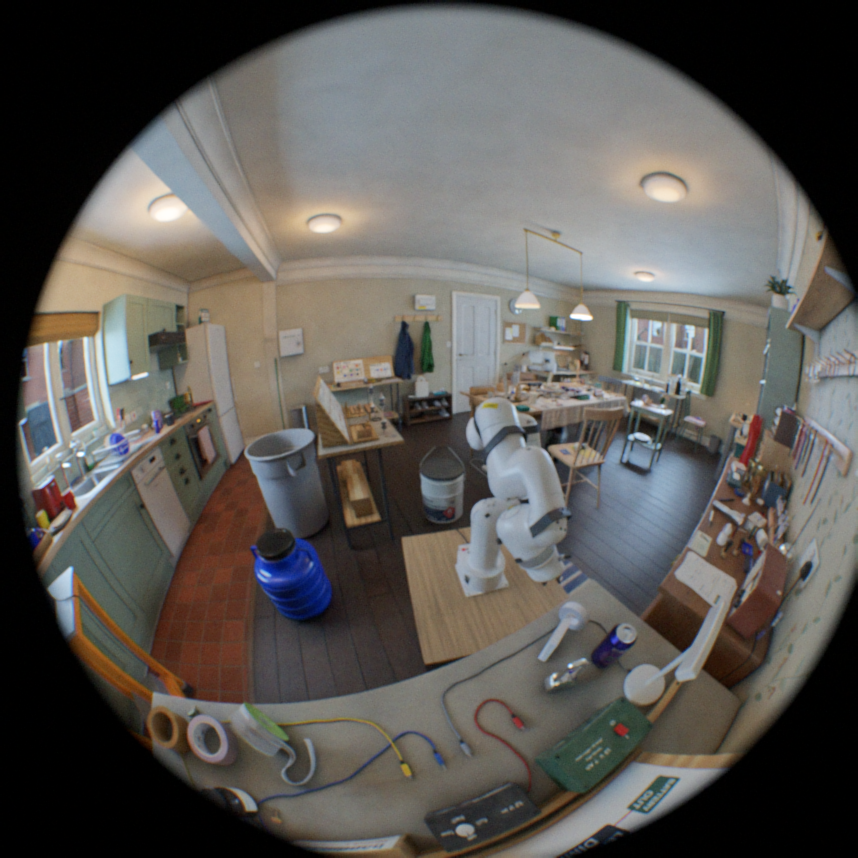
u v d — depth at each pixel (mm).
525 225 2054
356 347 3531
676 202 839
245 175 700
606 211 1389
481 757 206
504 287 4187
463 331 4190
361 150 849
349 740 220
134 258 701
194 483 1683
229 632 843
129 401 1120
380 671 873
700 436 3029
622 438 3517
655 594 1103
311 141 645
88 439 603
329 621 1102
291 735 195
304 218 1580
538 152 865
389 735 245
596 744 149
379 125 649
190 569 1135
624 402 2795
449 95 460
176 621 723
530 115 550
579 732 186
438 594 653
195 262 1506
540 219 1857
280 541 1053
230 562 1325
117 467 702
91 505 376
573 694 300
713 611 215
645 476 2441
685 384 3246
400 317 3640
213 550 1379
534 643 431
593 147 675
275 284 2659
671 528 1614
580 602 514
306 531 1692
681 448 3103
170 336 1406
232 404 2831
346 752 195
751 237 601
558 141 716
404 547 829
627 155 627
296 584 982
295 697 645
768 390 784
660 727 155
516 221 1985
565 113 472
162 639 553
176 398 1868
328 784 119
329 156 834
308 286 2901
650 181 740
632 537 1621
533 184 1260
